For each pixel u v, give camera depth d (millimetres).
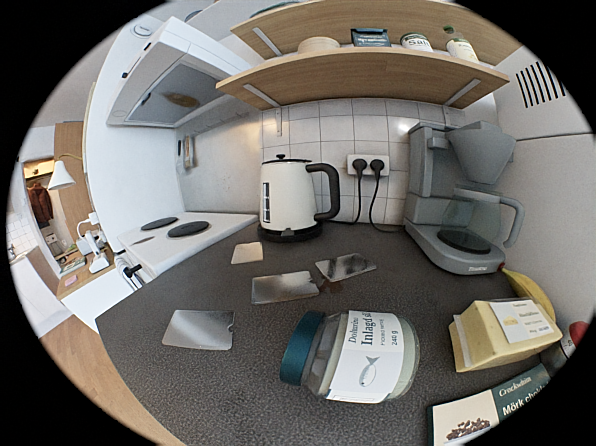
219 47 139
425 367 66
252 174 527
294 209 342
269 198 338
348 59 146
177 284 190
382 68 159
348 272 237
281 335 127
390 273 226
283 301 180
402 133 334
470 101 166
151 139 445
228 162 532
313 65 174
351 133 379
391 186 413
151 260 223
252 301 175
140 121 306
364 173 381
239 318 146
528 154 88
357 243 343
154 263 215
